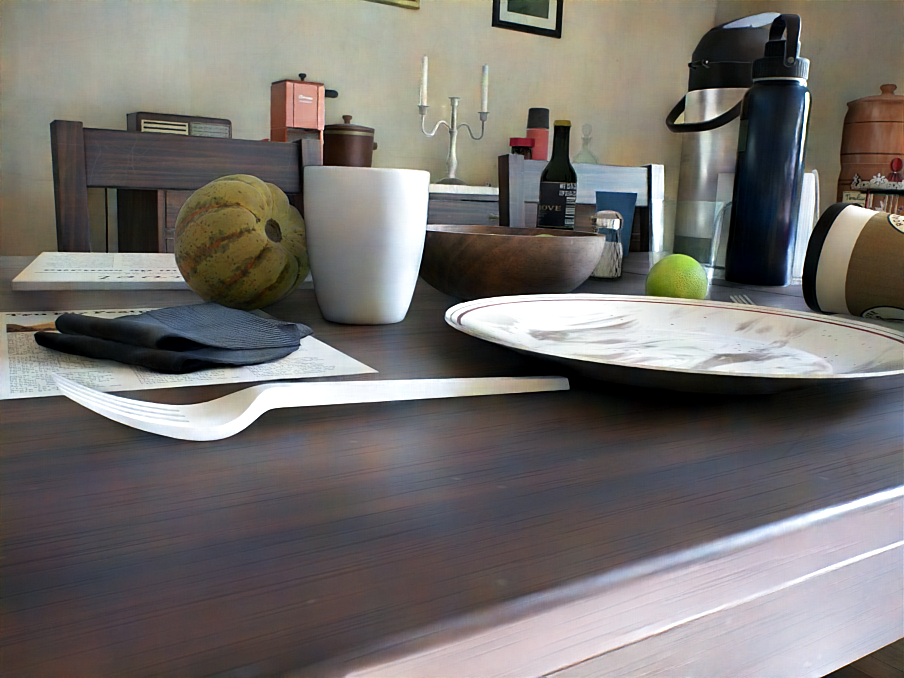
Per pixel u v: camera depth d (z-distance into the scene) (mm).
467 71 3000
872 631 388
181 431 286
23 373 375
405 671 169
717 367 429
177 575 191
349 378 396
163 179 1185
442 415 337
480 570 200
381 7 2774
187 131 2317
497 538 219
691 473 278
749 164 909
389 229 528
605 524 232
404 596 186
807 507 251
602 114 3388
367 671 163
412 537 218
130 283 673
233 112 2560
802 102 884
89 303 595
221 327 458
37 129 2273
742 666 333
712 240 1128
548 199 1213
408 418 331
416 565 201
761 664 340
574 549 214
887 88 2690
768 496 259
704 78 1193
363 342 490
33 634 164
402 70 2855
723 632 321
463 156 3050
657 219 1702
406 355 456
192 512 228
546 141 2747
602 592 198
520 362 450
